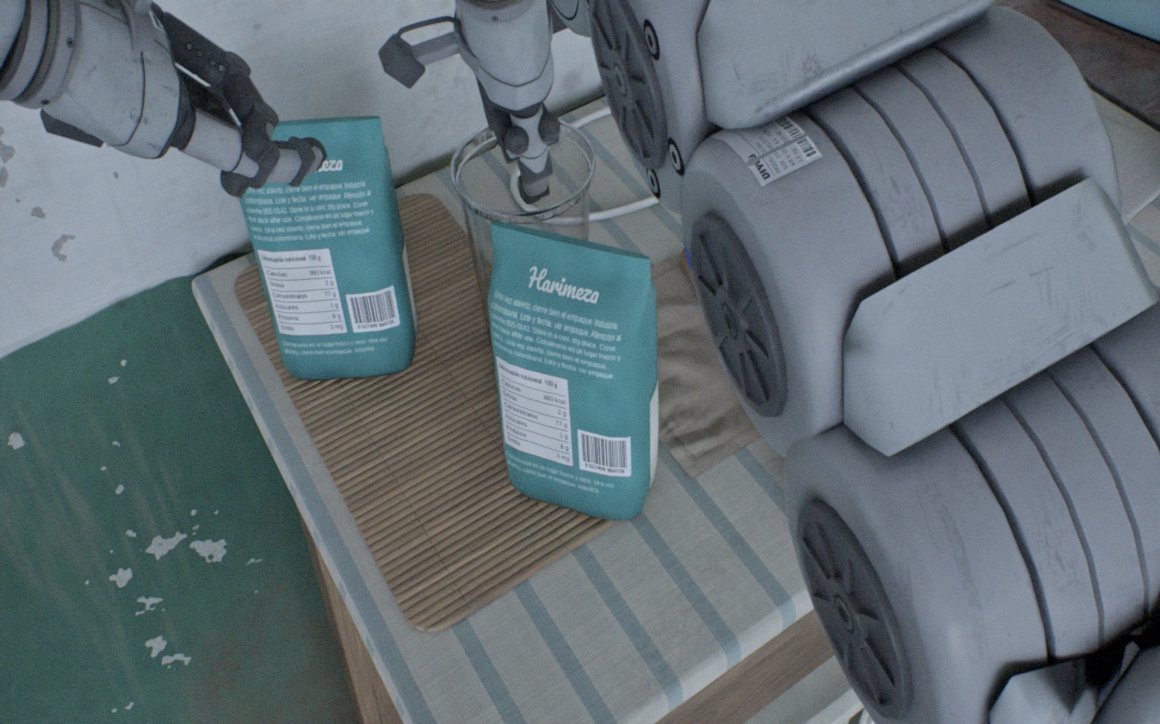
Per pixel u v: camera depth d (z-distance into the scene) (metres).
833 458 0.290
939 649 0.269
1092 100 0.300
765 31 0.301
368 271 0.879
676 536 0.833
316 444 0.897
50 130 0.599
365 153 0.846
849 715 1.189
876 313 0.279
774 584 0.803
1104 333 0.289
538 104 0.741
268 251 0.862
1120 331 0.295
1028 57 0.303
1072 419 0.282
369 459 0.885
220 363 1.139
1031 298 0.283
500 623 0.788
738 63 0.300
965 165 0.291
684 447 0.887
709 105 0.311
